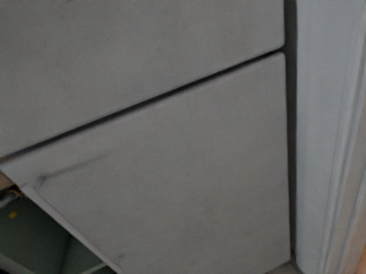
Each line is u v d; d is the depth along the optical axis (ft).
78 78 0.946
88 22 0.858
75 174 1.177
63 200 1.236
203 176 1.487
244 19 1.040
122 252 1.626
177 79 1.086
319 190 1.618
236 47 1.098
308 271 2.542
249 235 2.081
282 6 1.070
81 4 0.823
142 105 1.152
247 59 1.160
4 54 0.827
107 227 1.449
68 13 0.825
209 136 1.330
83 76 0.949
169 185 1.432
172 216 1.596
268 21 1.082
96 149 1.141
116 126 1.111
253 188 1.729
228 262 2.224
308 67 1.167
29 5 0.779
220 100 1.225
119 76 0.995
